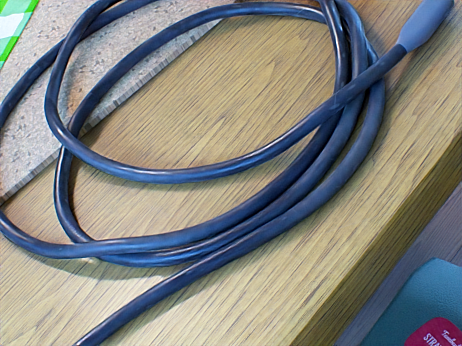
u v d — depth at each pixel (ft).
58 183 1.482
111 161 1.464
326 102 1.362
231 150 1.433
